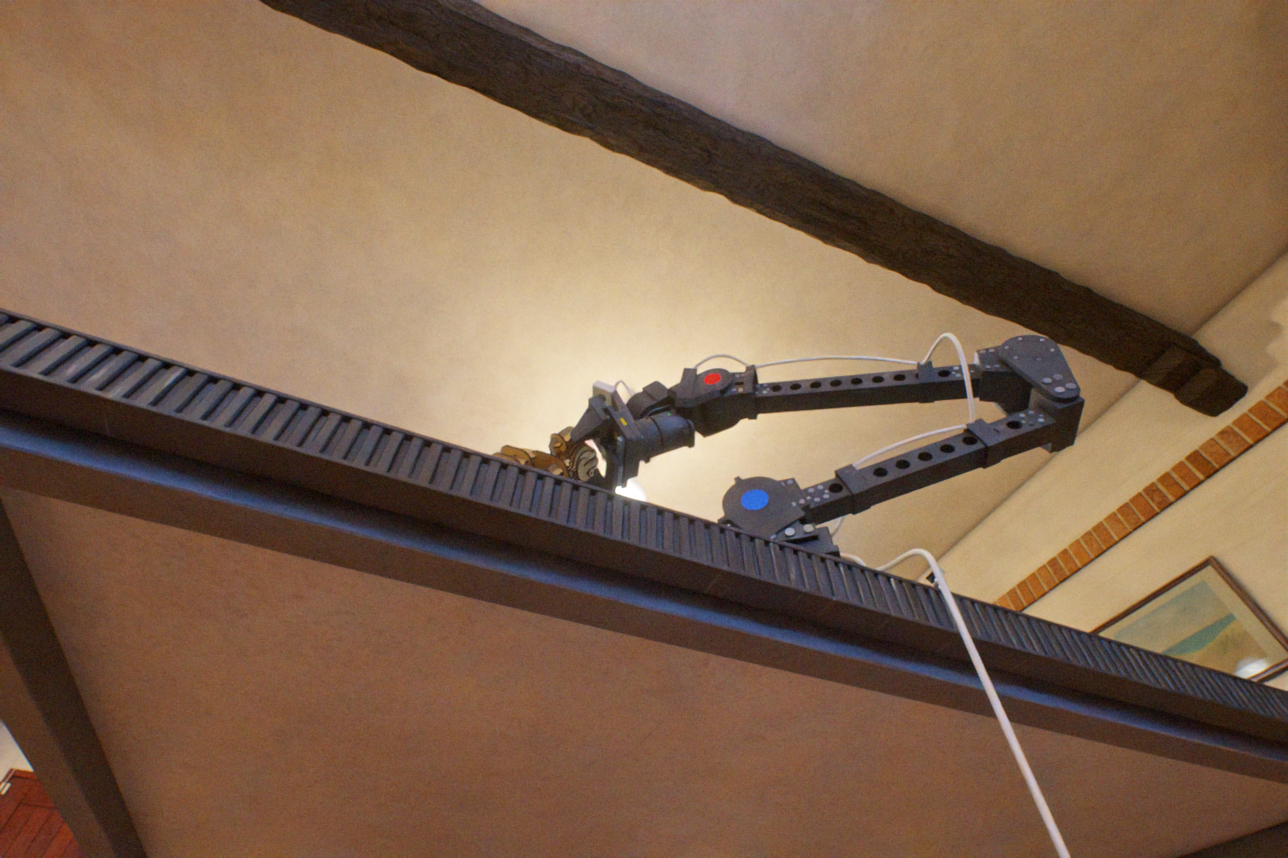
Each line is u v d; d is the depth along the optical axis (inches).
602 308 90.04
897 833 33.14
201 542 16.81
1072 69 69.74
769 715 23.68
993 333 92.71
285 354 95.28
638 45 68.30
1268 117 72.92
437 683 22.01
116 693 22.59
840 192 71.56
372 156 76.05
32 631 18.58
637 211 80.61
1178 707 21.39
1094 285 87.45
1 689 19.35
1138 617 88.04
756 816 31.26
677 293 88.44
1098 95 71.48
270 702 23.03
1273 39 67.59
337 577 17.85
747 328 92.23
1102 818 31.66
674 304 89.61
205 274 86.45
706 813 30.95
